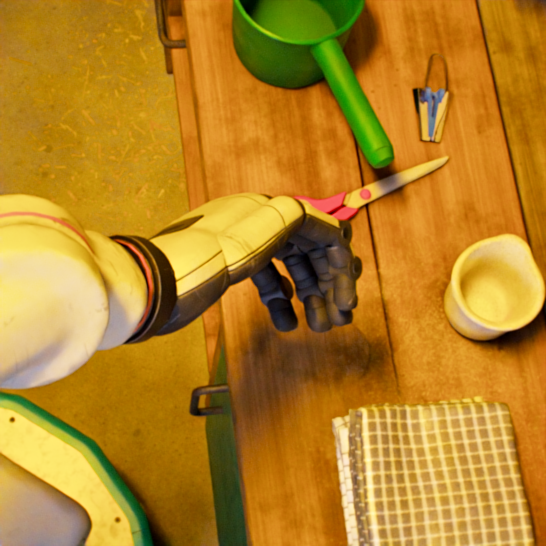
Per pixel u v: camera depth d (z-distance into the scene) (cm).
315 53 104.5
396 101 114.5
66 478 156.8
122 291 63.0
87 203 198.3
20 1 210.1
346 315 83.8
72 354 60.1
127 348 190.5
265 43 105.6
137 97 206.0
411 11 118.1
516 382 105.9
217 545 181.4
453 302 103.2
